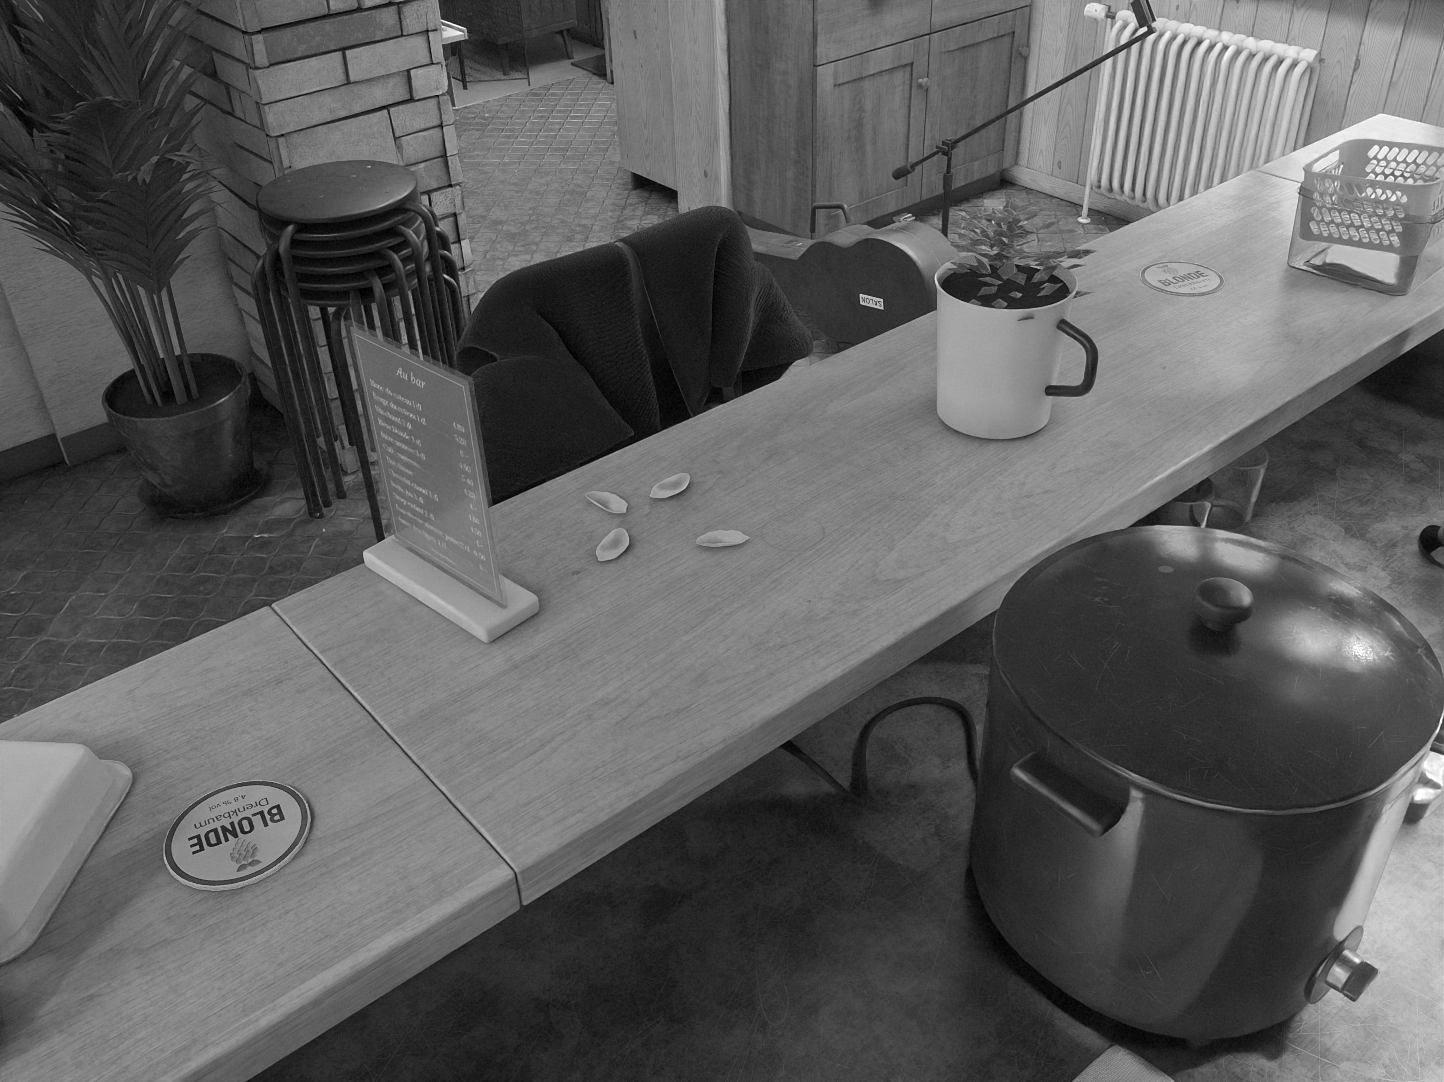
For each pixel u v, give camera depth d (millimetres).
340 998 856
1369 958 1094
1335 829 893
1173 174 4297
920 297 3535
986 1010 1066
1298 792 876
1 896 869
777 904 1159
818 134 4178
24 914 885
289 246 2684
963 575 1171
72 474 3500
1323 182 1586
